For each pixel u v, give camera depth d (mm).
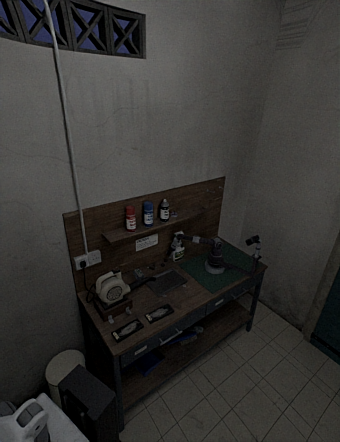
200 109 1996
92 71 1449
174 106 1848
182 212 2221
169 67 1713
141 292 1975
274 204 2605
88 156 1616
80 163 1603
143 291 1985
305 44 2047
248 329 2694
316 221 2314
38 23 1283
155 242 2230
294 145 2298
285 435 1967
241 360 2431
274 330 2744
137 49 1609
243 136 2415
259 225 2815
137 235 1890
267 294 2976
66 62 1361
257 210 2786
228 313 2626
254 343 2596
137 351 1639
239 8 1866
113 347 1565
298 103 2184
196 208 2304
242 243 3078
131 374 2046
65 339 2073
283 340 2641
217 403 2100
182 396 2134
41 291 1782
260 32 2062
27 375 1989
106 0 1374
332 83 1964
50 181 1539
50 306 1871
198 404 2088
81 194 1684
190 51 1760
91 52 1442
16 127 1339
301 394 2202
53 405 951
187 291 2004
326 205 2211
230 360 2426
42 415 756
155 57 1631
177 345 2286
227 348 2534
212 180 2365
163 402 2089
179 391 2167
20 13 1239
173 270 2200
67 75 1385
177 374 2290
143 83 1649
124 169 1800
